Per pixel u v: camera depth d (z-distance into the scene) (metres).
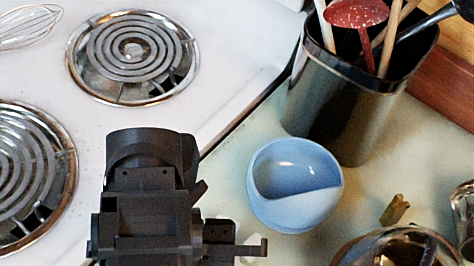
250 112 0.971
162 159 0.519
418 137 0.956
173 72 0.964
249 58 0.998
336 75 0.796
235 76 0.979
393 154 0.935
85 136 0.892
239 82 0.973
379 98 0.786
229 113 0.931
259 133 0.932
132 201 0.444
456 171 0.928
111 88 0.969
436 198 0.899
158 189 0.503
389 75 0.937
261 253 0.602
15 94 0.920
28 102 0.915
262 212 0.817
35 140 0.899
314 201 0.786
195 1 1.030
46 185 0.827
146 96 0.959
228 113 0.931
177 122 0.920
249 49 1.001
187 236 0.423
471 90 0.921
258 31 0.986
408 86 0.817
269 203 0.795
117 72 0.942
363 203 0.883
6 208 0.825
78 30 0.995
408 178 0.914
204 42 1.011
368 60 0.813
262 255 0.602
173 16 1.036
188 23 1.030
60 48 0.976
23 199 0.812
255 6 0.970
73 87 0.937
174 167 0.508
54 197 0.848
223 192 0.872
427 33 0.842
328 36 0.827
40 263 0.782
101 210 0.435
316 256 0.832
